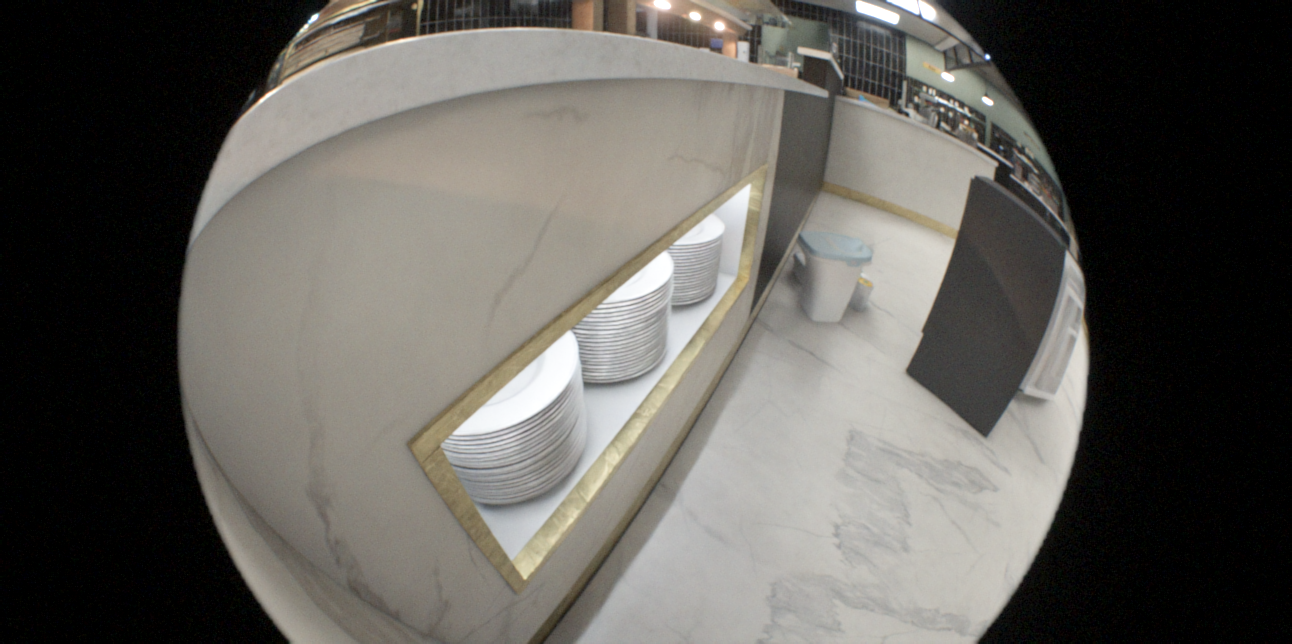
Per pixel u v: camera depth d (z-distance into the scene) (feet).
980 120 15.793
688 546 2.678
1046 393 3.191
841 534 2.650
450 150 0.644
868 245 7.153
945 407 3.651
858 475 3.084
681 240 2.824
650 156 1.310
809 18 12.367
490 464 1.546
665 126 1.323
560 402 1.613
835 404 3.781
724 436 3.502
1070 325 2.585
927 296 5.658
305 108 0.306
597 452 2.084
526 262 0.963
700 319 3.052
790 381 4.058
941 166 7.560
